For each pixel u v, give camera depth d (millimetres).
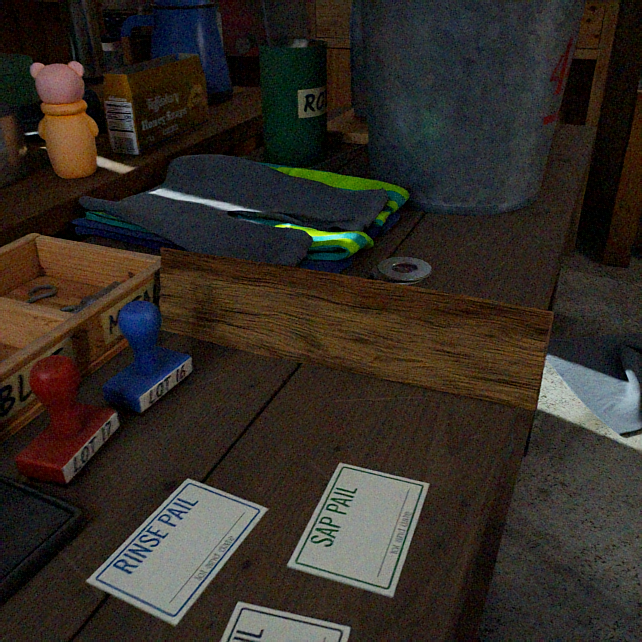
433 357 515
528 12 727
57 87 838
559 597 1208
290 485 432
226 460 453
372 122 878
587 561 1278
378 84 832
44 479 427
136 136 982
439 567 374
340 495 421
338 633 337
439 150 815
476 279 691
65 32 1458
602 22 2130
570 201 895
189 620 346
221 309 576
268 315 561
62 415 432
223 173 876
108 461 453
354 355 538
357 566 373
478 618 1000
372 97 857
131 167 946
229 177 871
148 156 994
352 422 488
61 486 430
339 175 848
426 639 335
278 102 996
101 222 804
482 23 728
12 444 470
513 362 496
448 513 409
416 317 515
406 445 465
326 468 445
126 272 640
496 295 660
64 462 422
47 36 3661
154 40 1269
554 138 1180
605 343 1958
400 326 520
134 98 961
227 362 559
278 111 1002
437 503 416
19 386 474
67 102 854
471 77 760
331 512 409
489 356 502
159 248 761
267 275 555
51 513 395
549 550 1302
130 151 998
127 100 960
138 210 794
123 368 552
